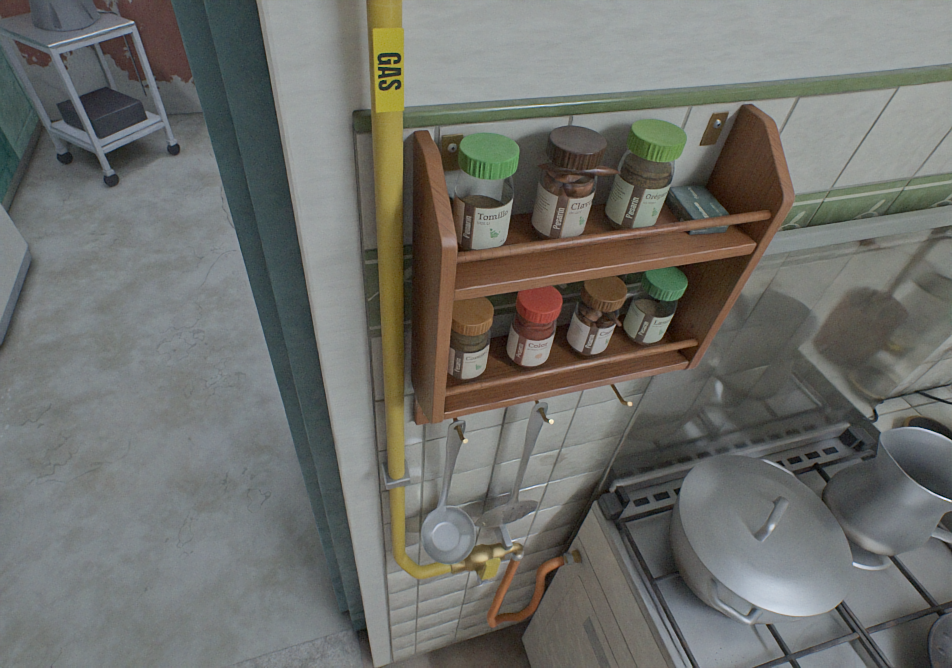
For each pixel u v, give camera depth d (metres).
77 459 1.859
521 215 0.484
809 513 0.784
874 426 1.053
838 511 0.882
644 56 0.424
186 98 3.479
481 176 0.383
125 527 1.714
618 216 0.459
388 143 0.373
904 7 0.463
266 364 2.187
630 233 0.428
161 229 2.720
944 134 0.576
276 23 0.337
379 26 0.320
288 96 0.370
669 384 0.797
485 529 0.990
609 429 0.845
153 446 1.909
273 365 0.779
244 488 1.826
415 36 0.366
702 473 0.826
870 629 0.812
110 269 2.501
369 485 0.776
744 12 0.423
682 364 0.593
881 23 0.467
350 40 0.356
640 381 0.766
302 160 0.405
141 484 1.813
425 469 0.768
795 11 0.435
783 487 0.810
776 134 0.453
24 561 1.633
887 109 0.526
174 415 2.000
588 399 0.760
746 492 0.796
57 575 1.611
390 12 0.316
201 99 0.504
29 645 1.493
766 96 0.469
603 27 0.398
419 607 1.203
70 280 2.437
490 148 0.386
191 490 1.809
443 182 0.383
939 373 1.077
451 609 1.282
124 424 1.961
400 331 0.512
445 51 0.378
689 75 0.448
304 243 0.457
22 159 2.974
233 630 1.539
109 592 1.587
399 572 1.020
